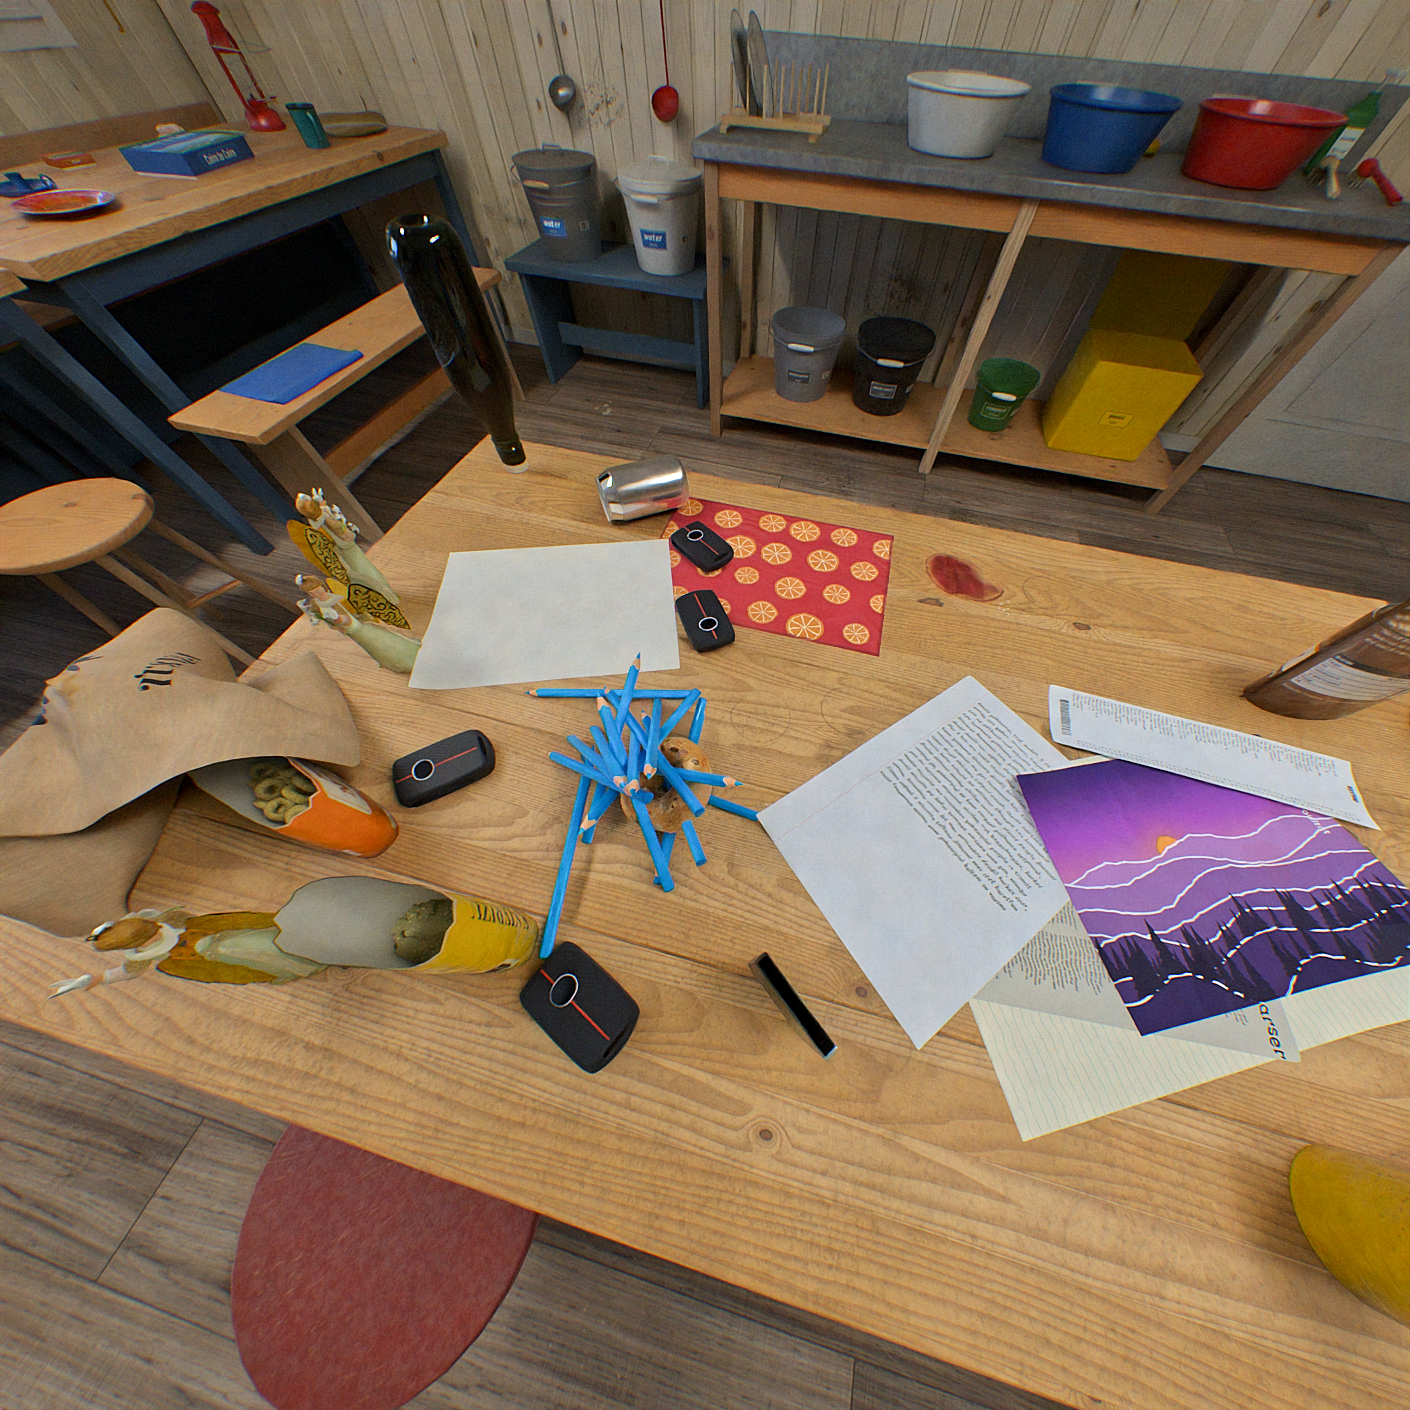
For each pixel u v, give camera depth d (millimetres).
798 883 388
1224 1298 274
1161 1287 275
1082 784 441
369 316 1597
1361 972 363
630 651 508
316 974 342
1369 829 431
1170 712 492
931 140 1312
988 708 486
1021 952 365
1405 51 1262
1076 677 512
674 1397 696
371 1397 417
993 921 374
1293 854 411
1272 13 1266
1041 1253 281
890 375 1828
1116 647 537
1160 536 1817
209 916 269
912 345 1755
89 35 1646
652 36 1549
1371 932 375
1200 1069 330
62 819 322
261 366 1375
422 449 1942
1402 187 1438
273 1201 479
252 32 1770
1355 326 1620
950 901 382
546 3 1546
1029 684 505
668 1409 690
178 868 376
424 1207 481
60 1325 710
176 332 1768
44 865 327
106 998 330
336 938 287
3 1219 765
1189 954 368
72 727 319
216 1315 721
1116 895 389
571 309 2246
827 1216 286
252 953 302
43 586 1478
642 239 1754
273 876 376
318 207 1503
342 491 1469
